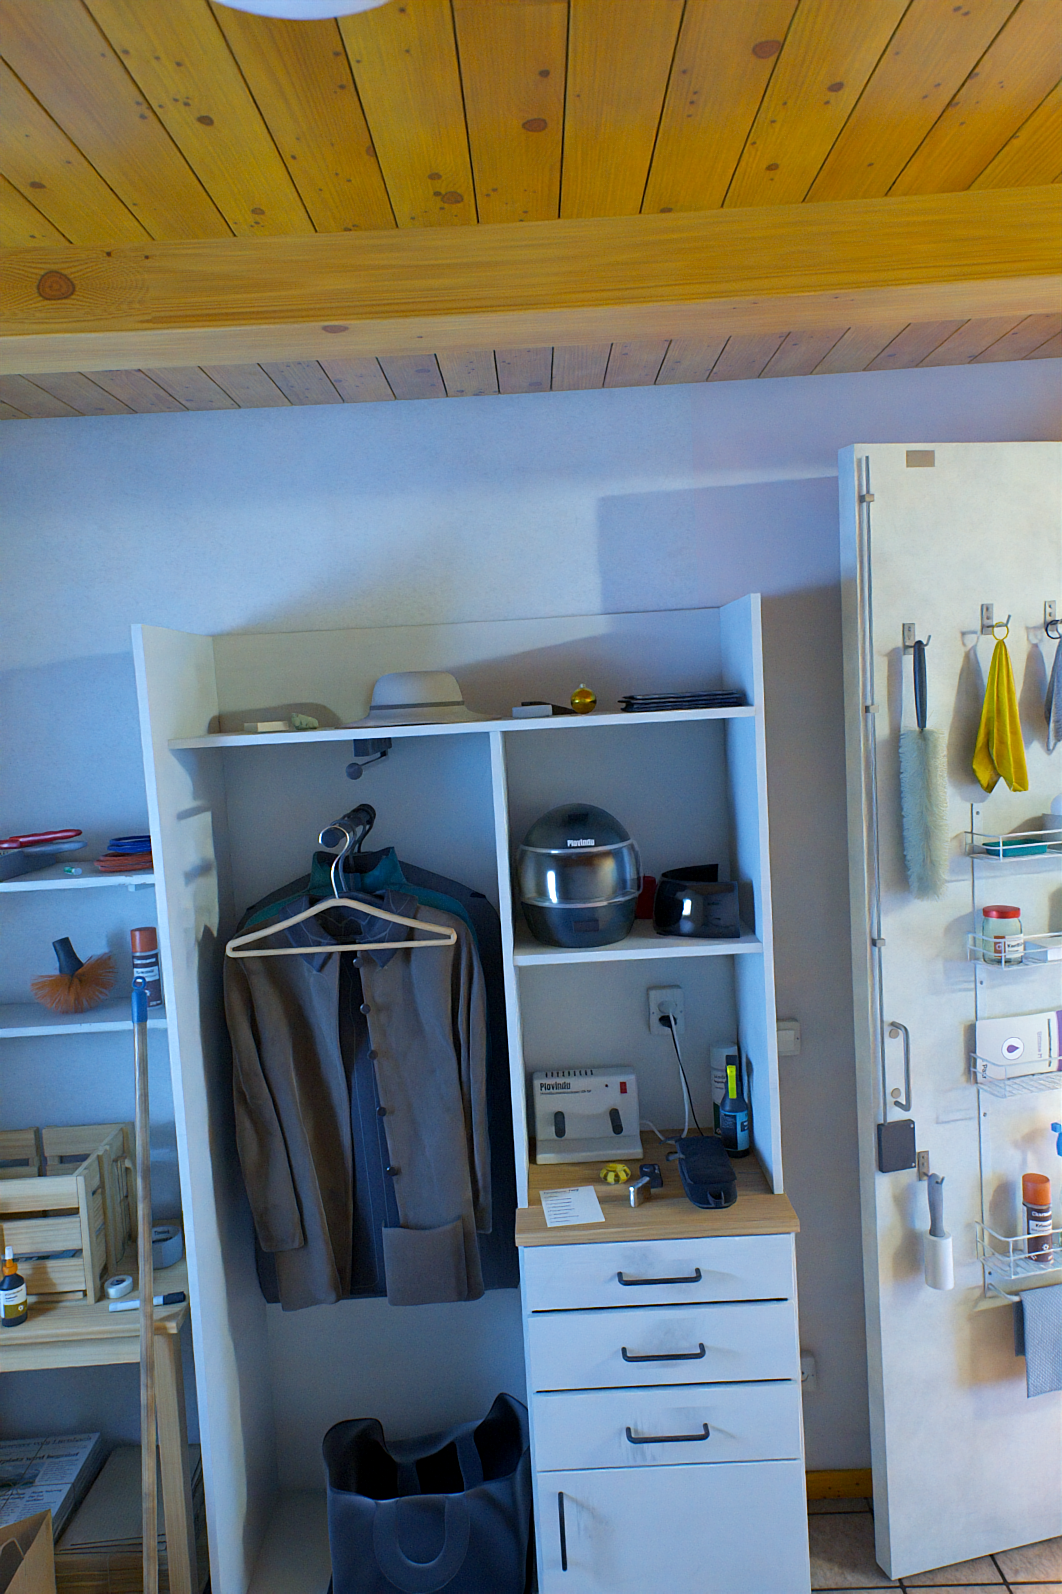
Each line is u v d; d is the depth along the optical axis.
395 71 1.140
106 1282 2.224
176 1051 2.040
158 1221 2.514
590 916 2.116
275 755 2.415
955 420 2.360
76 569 2.389
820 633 2.402
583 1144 2.381
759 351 2.157
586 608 2.397
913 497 2.157
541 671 2.398
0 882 2.199
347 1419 2.562
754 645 2.053
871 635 2.144
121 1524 2.275
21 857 2.290
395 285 1.516
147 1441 2.065
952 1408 2.345
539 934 2.196
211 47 1.086
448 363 2.114
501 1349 2.547
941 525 2.178
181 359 1.640
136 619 2.399
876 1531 2.374
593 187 1.419
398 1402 2.558
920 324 2.058
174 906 2.052
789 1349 2.076
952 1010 2.272
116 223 1.453
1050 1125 2.353
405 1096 2.180
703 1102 2.491
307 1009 2.182
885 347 2.193
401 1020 2.162
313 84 1.156
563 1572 2.118
